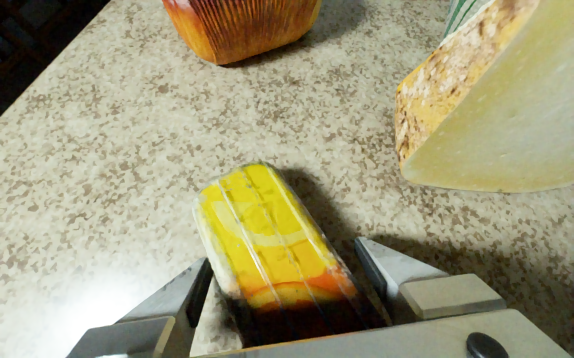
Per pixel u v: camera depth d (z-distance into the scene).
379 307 0.102
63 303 0.096
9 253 0.102
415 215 0.119
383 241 0.114
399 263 0.081
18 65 1.260
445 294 0.063
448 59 0.080
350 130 0.137
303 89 0.147
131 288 0.100
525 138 0.087
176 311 0.069
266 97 0.143
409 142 0.101
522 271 0.112
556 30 0.057
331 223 0.115
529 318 0.104
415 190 0.125
